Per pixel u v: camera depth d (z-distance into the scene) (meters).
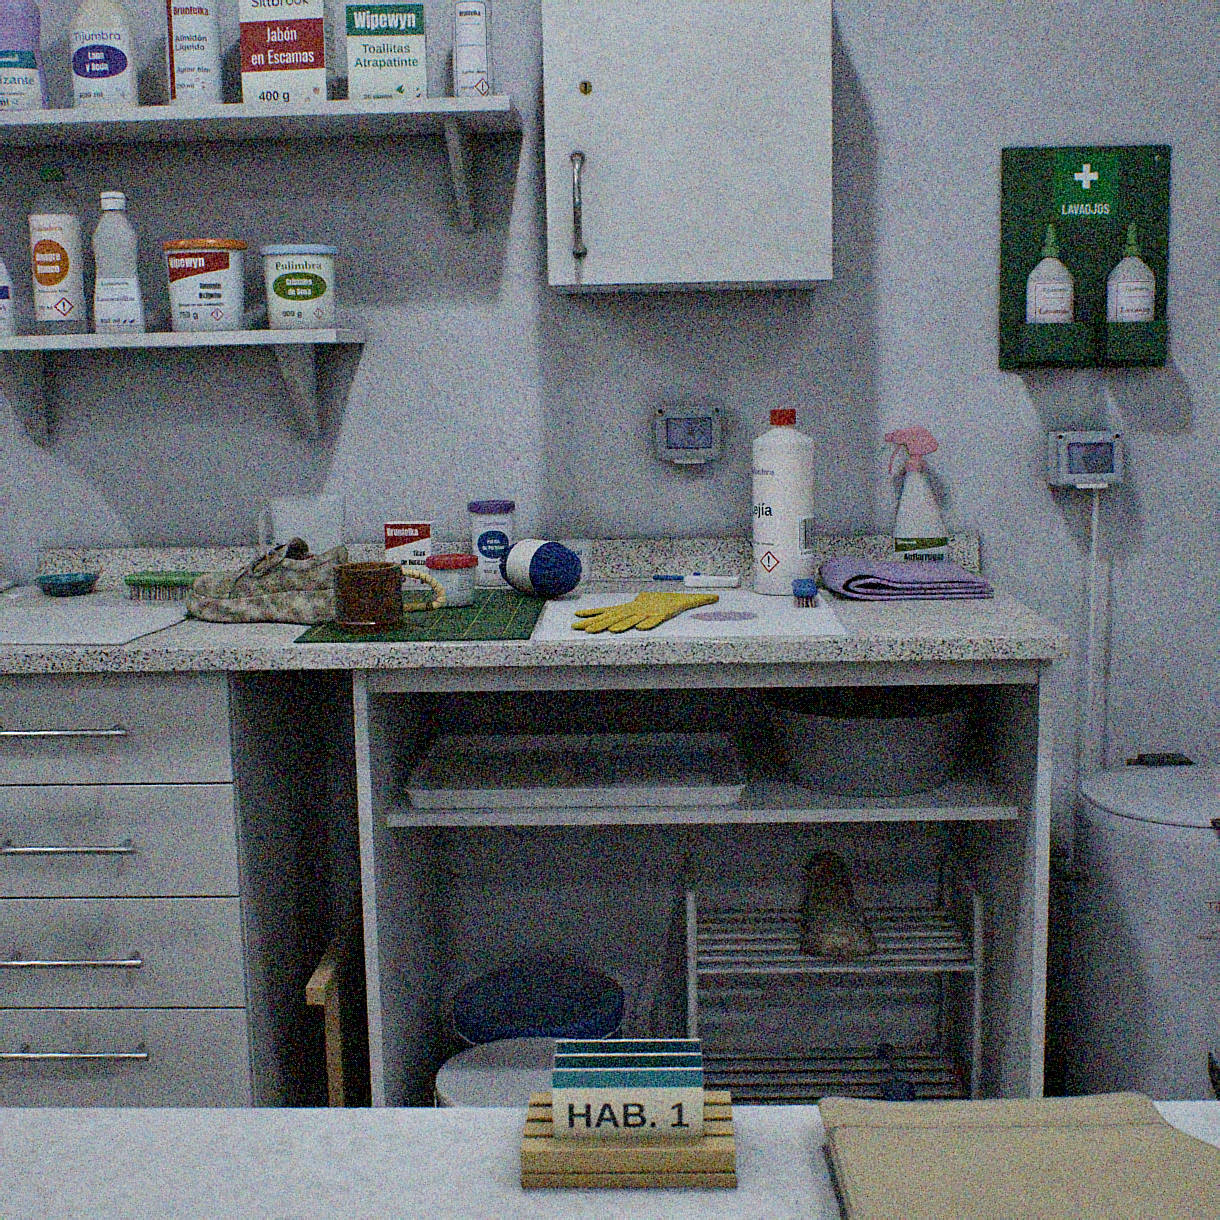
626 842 2.787
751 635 2.134
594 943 2.815
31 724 2.181
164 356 2.685
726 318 2.651
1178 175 2.598
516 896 2.806
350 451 2.700
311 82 2.475
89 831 2.201
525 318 2.660
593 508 2.703
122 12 2.456
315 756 2.702
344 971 2.434
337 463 2.704
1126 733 2.735
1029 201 2.603
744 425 2.676
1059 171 2.594
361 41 2.462
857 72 2.588
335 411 2.691
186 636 2.215
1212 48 2.568
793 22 2.290
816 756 2.345
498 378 2.676
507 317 2.661
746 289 2.614
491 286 2.654
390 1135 1.004
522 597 2.483
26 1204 0.927
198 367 2.686
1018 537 2.691
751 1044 2.835
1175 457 2.665
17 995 2.239
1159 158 2.586
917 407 2.664
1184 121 2.585
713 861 2.788
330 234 2.648
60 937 2.225
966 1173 0.883
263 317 2.671
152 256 2.661
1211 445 2.660
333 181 2.636
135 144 2.635
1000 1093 2.422
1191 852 2.299
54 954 2.229
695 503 2.698
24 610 2.441
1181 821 2.306
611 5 2.294
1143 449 2.664
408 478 2.704
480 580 2.628
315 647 2.119
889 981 2.811
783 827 2.775
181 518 2.725
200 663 2.125
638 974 2.821
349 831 2.797
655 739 2.626
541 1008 2.614
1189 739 2.734
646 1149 0.934
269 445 2.702
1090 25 2.568
